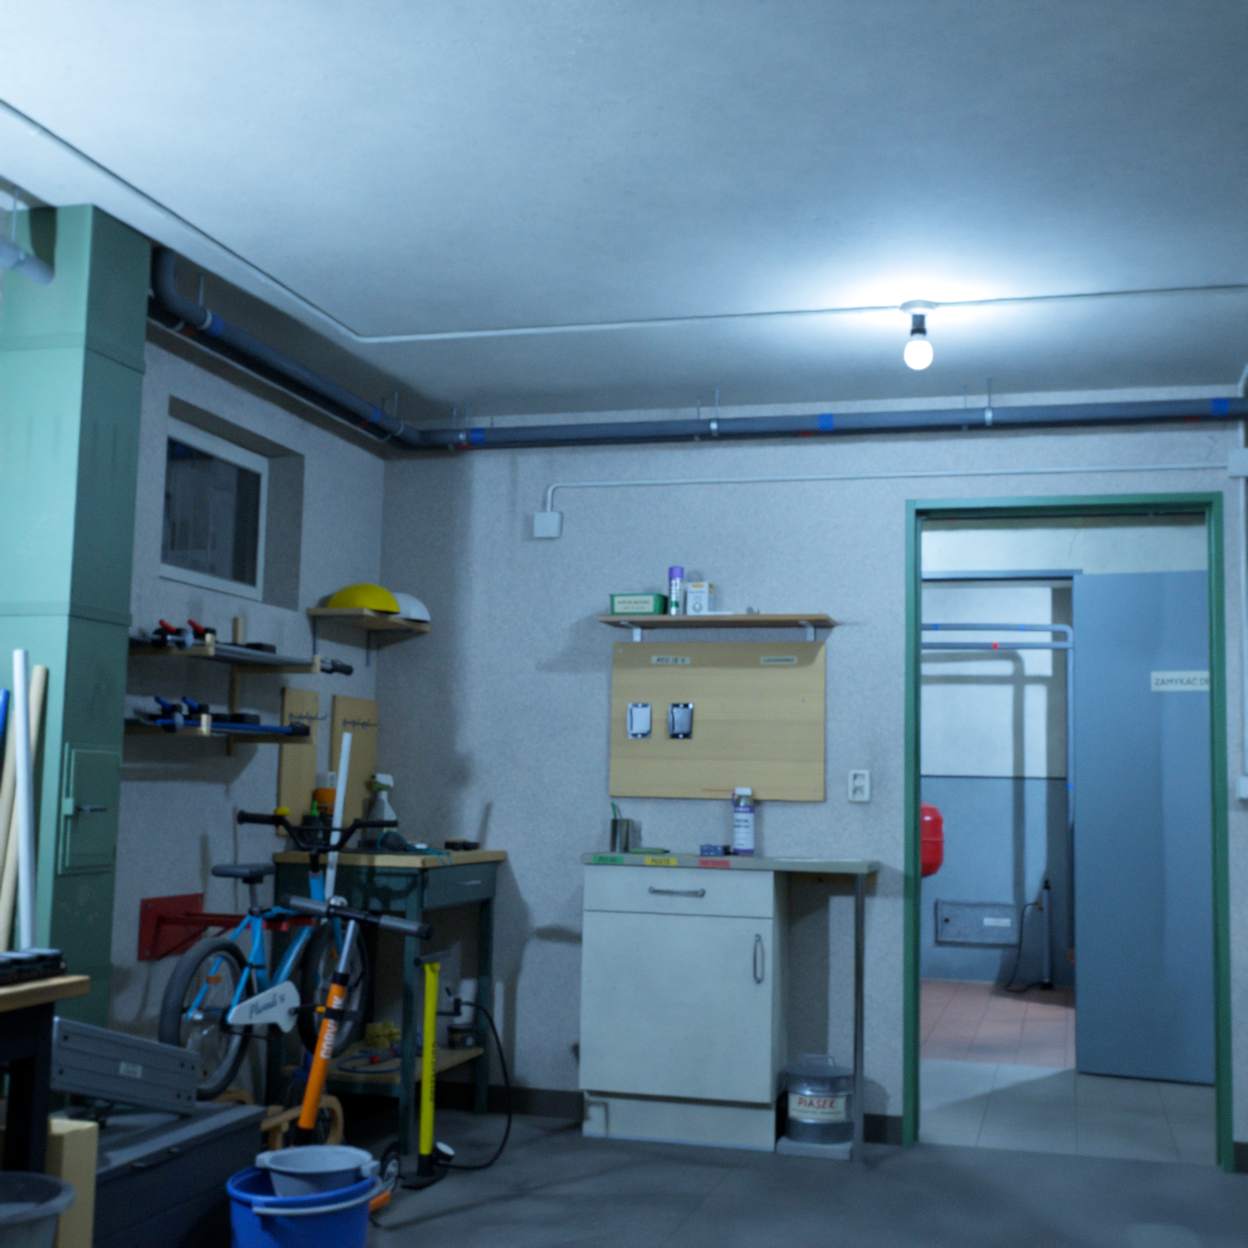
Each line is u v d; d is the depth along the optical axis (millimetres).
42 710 3499
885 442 5199
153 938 4216
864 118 3062
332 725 5243
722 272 3984
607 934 4977
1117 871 6349
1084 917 6385
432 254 3900
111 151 3308
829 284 4057
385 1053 4959
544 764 5392
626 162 3303
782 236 3718
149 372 4224
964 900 9597
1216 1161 4785
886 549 5161
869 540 5179
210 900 4508
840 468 5229
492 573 5515
